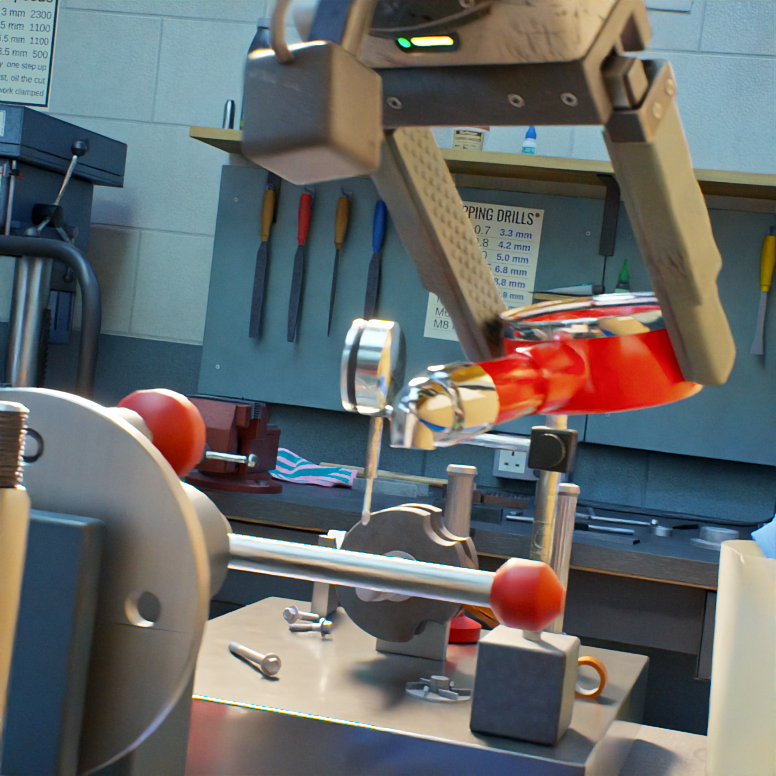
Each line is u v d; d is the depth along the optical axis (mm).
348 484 2909
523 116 415
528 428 3208
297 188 3326
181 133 3426
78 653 432
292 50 348
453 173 3282
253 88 351
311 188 3317
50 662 431
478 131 3112
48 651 431
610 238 3164
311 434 3355
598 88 401
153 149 3441
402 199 475
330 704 925
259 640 1090
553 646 899
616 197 3161
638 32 419
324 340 3312
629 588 2502
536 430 905
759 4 3136
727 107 3150
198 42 3417
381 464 3318
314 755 891
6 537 380
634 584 2500
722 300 3116
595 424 3175
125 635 447
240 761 902
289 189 3331
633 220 442
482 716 894
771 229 3044
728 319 3114
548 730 885
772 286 3094
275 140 346
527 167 3034
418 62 416
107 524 449
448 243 488
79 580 429
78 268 2440
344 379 918
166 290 3434
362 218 3292
